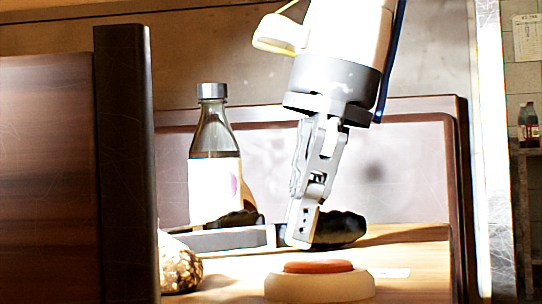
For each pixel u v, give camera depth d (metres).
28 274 0.424
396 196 1.438
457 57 1.513
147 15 1.654
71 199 0.421
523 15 5.804
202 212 0.956
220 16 1.619
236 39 1.610
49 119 0.426
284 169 1.486
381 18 0.767
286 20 0.752
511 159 5.697
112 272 0.413
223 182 0.954
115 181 0.413
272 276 0.512
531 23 5.789
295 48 0.779
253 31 1.603
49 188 0.424
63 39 1.694
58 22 1.698
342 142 0.725
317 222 0.787
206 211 0.953
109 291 0.413
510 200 1.481
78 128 0.423
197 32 1.629
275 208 1.486
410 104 1.476
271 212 1.488
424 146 1.431
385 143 1.447
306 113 0.830
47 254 0.423
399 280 0.570
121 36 0.414
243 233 0.759
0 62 0.433
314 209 0.763
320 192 0.746
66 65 0.425
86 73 0.423
